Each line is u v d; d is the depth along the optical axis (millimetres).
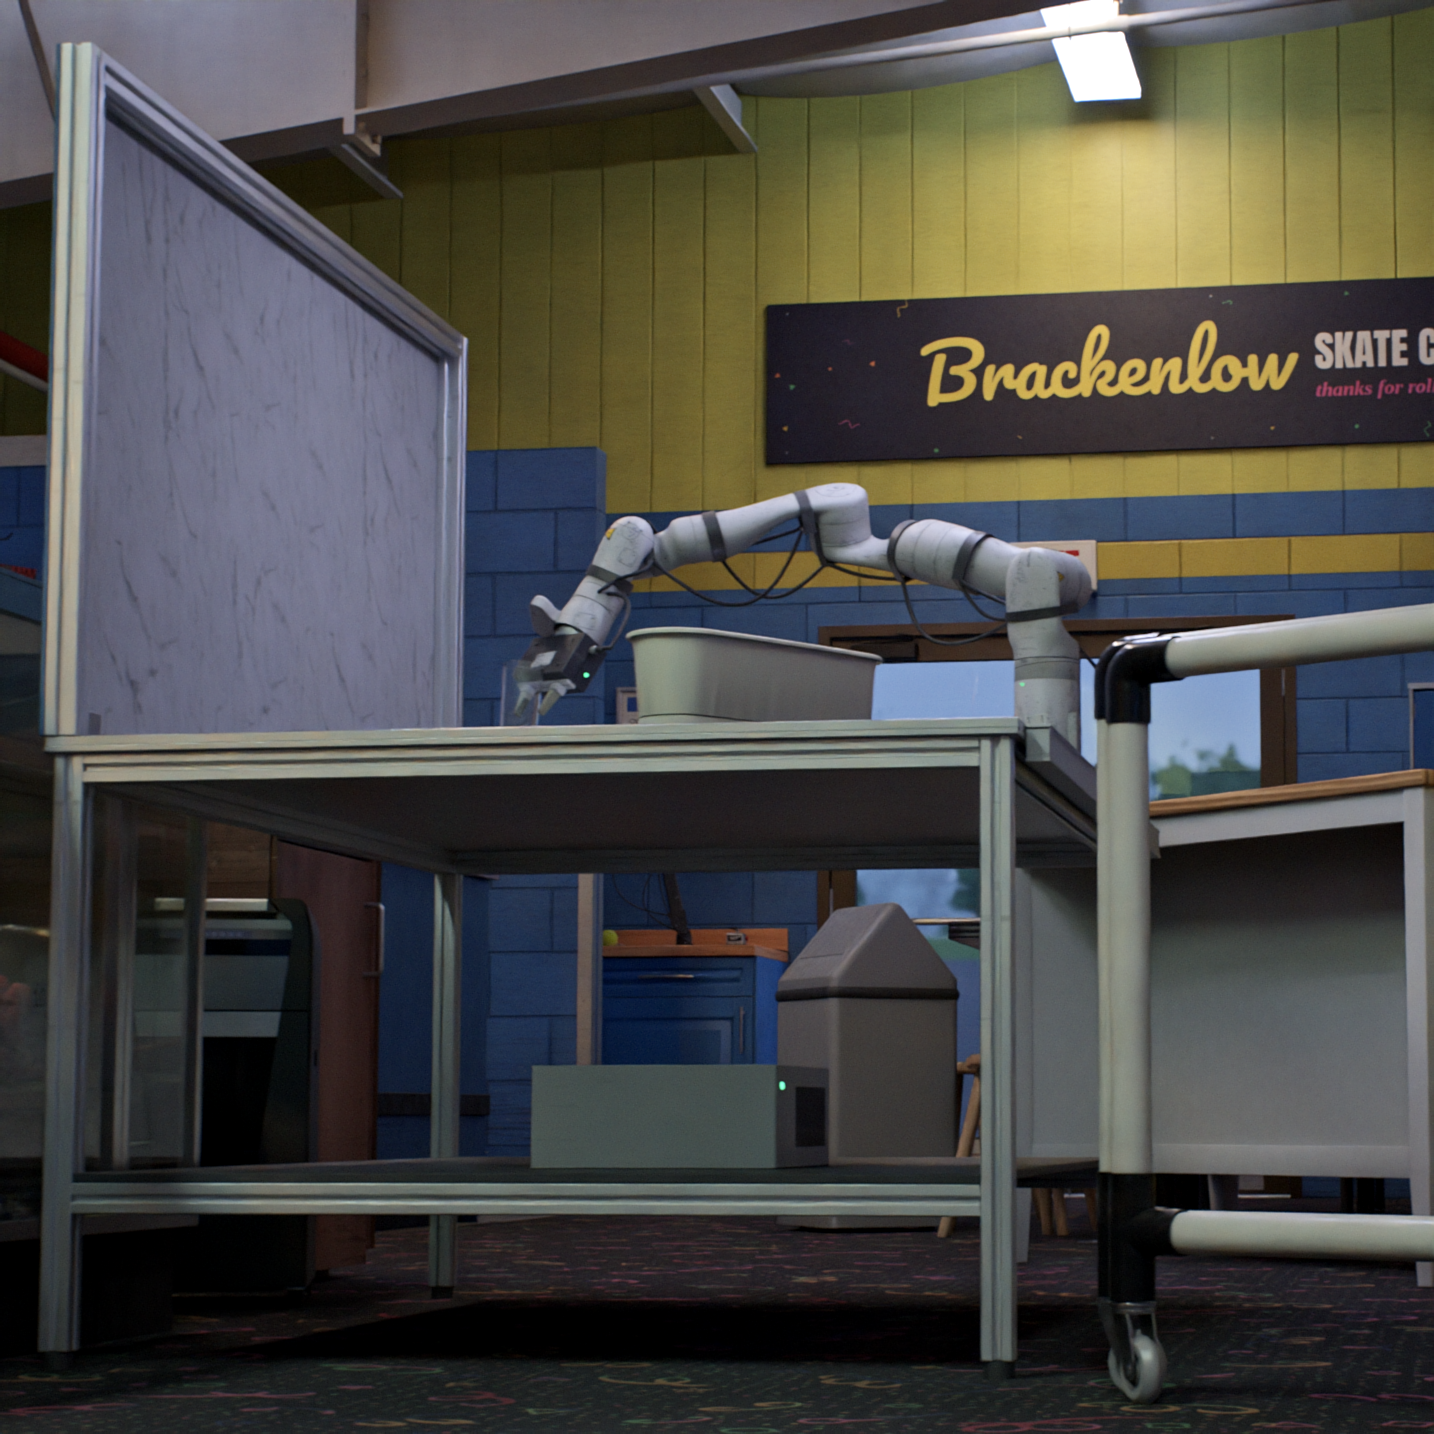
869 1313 4846
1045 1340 4259
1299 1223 3202
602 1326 4553
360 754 3815
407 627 5230
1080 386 12102
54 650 3878
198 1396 3425
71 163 3942
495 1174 3738
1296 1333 4398
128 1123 4274
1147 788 3390
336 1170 3949
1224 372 12018
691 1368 3790
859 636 12161
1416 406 11888
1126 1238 3327
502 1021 10174
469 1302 5149
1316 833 6281
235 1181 3786
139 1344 4213
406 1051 8450
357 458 5004
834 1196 3680
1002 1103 3652
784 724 3730
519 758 3792
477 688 10297
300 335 4763
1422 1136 5574
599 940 10235
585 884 10173
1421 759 11317
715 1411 3237
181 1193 3795
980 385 12166
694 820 4759
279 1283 4978
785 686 4002
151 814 5577
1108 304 12116
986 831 3686
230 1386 3551
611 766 3764
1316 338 11974
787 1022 8419
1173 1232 3293
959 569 4616
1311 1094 6249
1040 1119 6553
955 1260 6631
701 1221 9121
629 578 4712
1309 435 11942
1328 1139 6204
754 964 11543
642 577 4780
